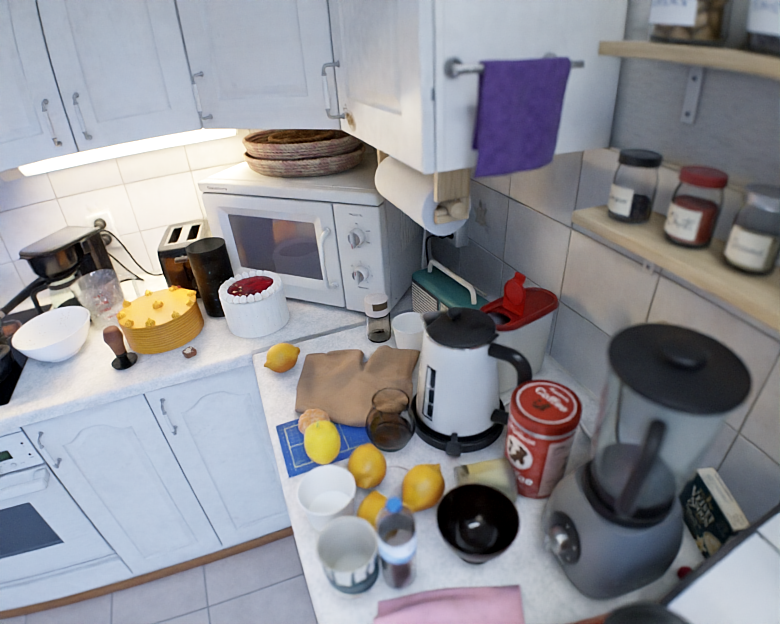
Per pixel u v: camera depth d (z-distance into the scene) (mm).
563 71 542
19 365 1076
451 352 709
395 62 597
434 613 559
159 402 1079
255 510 1404
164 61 945
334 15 770
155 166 1333
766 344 534
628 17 596
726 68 398
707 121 539
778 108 449
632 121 650
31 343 1096
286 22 834
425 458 790
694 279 496
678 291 647
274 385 976
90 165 1258
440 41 523
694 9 422
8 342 1171
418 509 680
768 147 475
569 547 570
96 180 1285
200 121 1056
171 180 1371
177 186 1387
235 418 1191
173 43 933
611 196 610
